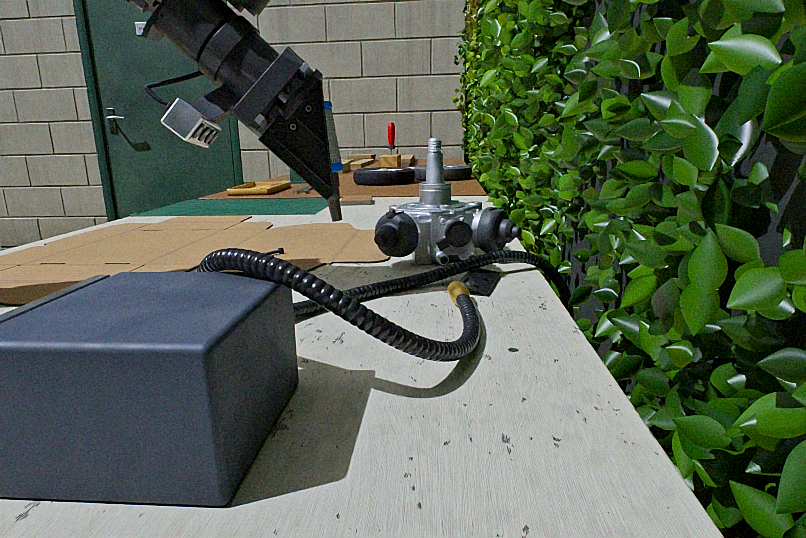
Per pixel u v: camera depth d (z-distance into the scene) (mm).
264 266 297
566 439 275
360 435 284
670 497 230
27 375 221
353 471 253
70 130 3442
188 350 212
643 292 353
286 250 732
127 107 3387
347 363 373
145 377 216
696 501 228
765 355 300
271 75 438
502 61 968
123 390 218
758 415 253
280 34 3182
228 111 476
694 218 344
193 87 3319
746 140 328
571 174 695
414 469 254
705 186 341
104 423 223
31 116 3441
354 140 3300
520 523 217
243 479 249
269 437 284
